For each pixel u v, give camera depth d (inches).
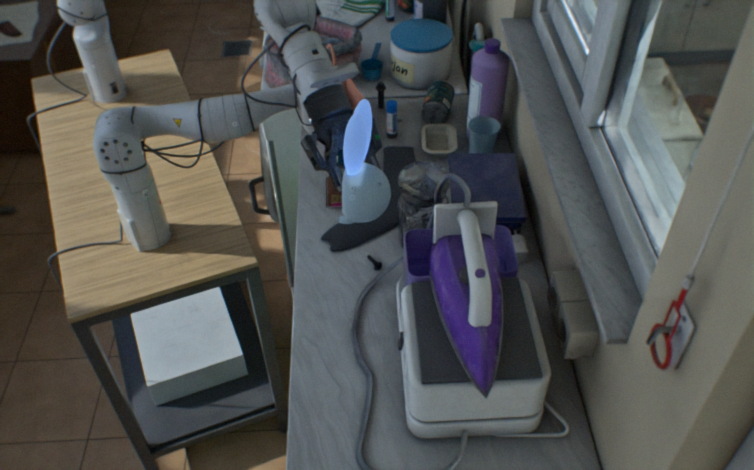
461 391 42.67
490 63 61.66
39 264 104.91
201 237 66.92
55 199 70.95
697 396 31.59
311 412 48.15
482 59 61.95
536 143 58.10
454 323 43.39
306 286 55.90
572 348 45.51
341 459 45.75
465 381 42.50
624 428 40.92
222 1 159.52
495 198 59.01
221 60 142.59
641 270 41.47
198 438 79.15
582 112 50.97
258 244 107.00
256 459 82.93
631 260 42.95
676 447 34.02
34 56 110.55
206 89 135.62
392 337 52.36
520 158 64.14
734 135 27.45
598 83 47.50
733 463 34.31
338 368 50.56
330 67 46.60
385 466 45.37
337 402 48.66
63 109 81.55
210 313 85.24
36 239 108.52
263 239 107.70
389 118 67.05
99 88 80.94
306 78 46.35
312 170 65.60
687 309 32.00
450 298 44.01
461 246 46.02
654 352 34.24
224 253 65.44
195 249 65.85
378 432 47.04
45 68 115.39
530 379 42.68
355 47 72.96
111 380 67.51
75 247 66.01
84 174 73.53
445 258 45.59
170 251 65.73
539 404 44.45
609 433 43.55
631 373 39.42
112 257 65.33
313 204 62.42
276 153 78.80
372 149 49.19
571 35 54.51
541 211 57.52
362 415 47.93
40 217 111.88
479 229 43.50
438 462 45.50
